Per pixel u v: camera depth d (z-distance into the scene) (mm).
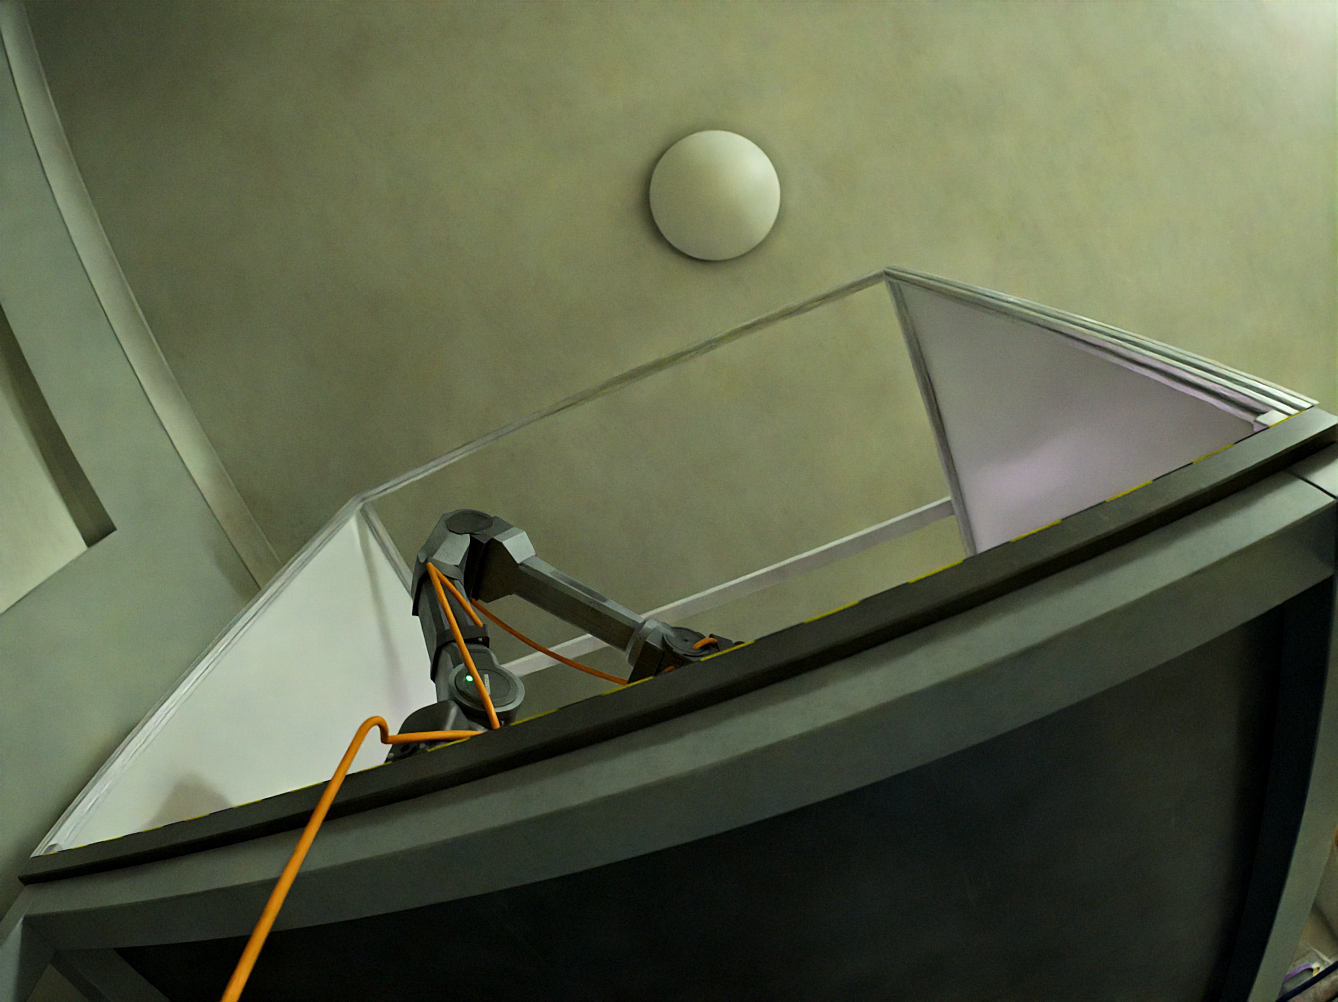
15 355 1471
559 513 2139
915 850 436
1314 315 1839
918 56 1630
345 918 402
